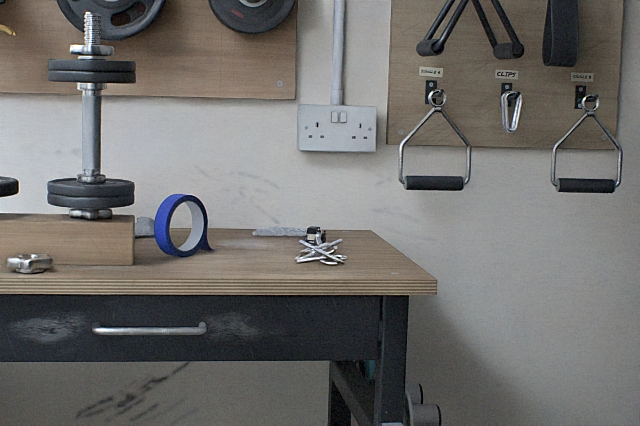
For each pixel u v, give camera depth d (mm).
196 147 2109
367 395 1878
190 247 1773
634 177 2242
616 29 2178
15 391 2120
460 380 2245
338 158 2151
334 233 2068
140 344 1612
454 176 2115
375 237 2034
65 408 2138
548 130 2185
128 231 1662
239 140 2119
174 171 2109
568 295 2255
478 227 2209
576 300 2259
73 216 1677
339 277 1627
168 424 2171
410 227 2189
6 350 1585
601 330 2275
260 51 2085
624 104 2219
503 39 2149
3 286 1548
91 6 1959
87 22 1651
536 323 2253
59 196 1640
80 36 2035
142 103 2084
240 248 1862
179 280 1583
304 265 1719
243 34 2077
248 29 2009
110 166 2091
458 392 2248
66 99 2063
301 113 2088
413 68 2131
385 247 1921
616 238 2254
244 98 2093
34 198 2078
